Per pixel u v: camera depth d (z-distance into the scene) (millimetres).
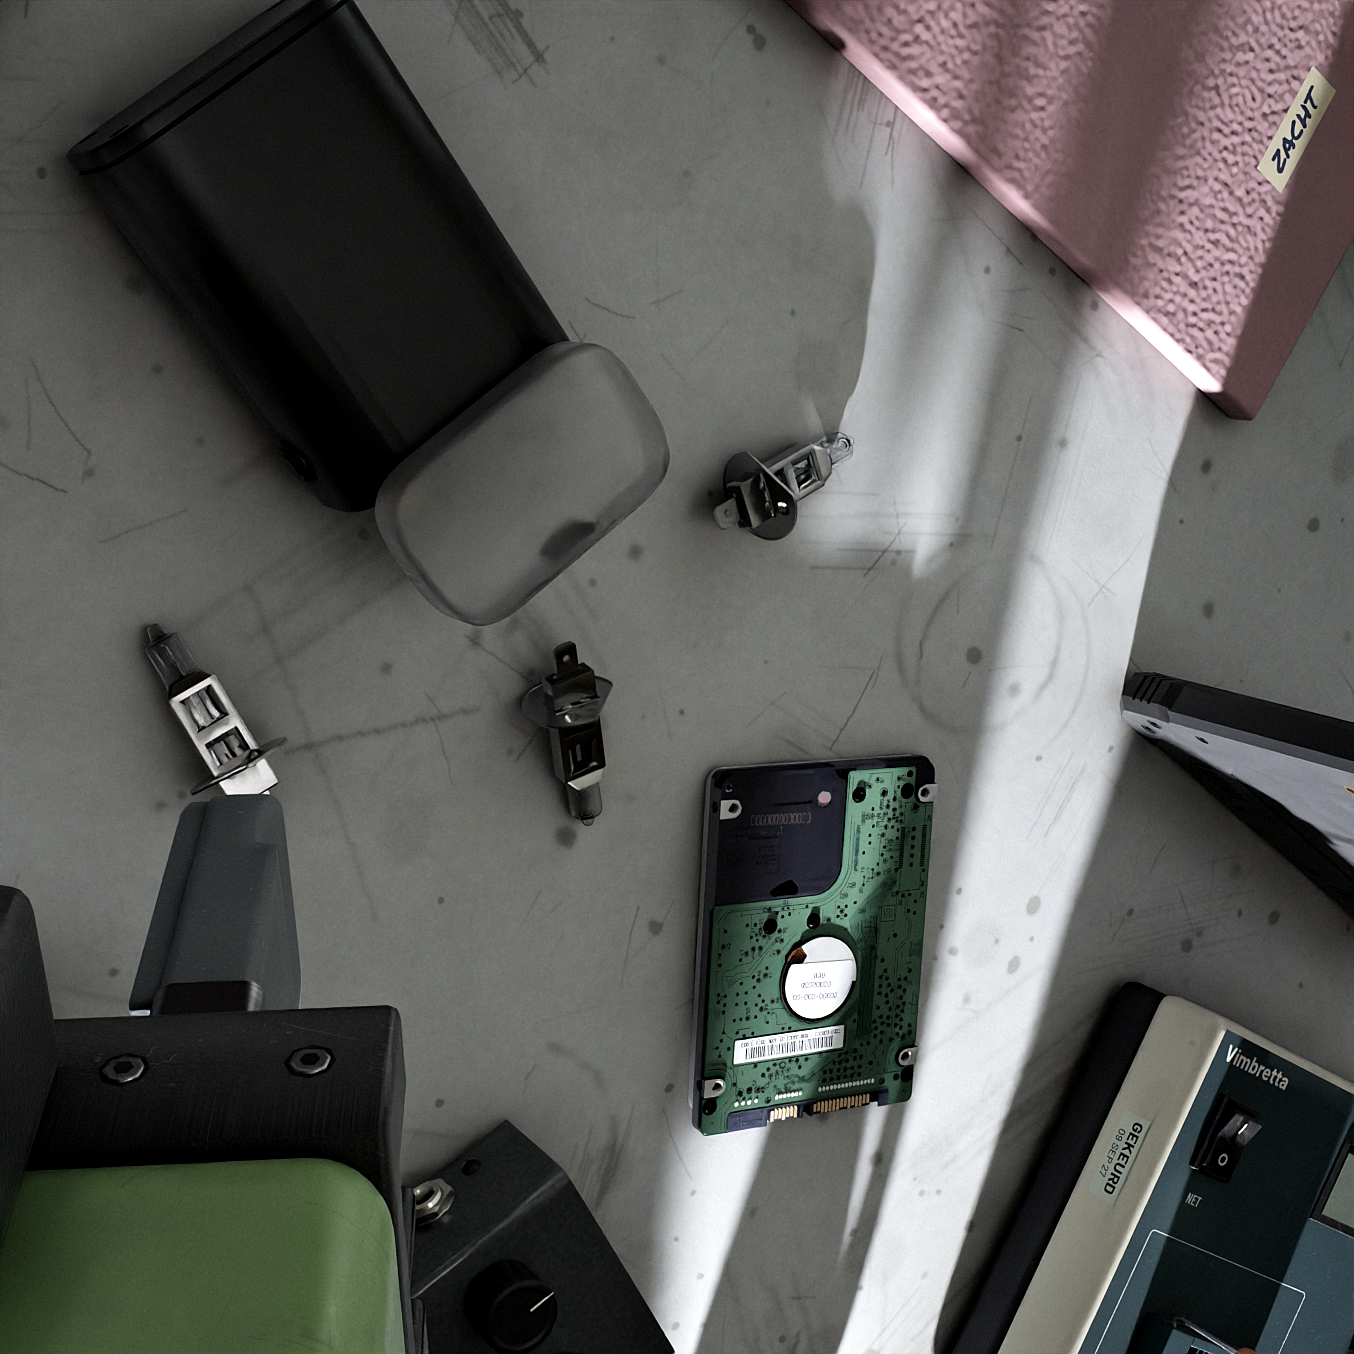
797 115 516
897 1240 598
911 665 564
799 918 549
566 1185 492
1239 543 618
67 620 447
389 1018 203
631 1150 545
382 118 422
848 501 544
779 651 541
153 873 466
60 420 439
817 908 551
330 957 492
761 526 521
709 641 530
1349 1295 630
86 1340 165
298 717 477
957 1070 598
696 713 532
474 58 471
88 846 458
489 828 507
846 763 549
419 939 503
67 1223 177
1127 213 562
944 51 523
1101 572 593
